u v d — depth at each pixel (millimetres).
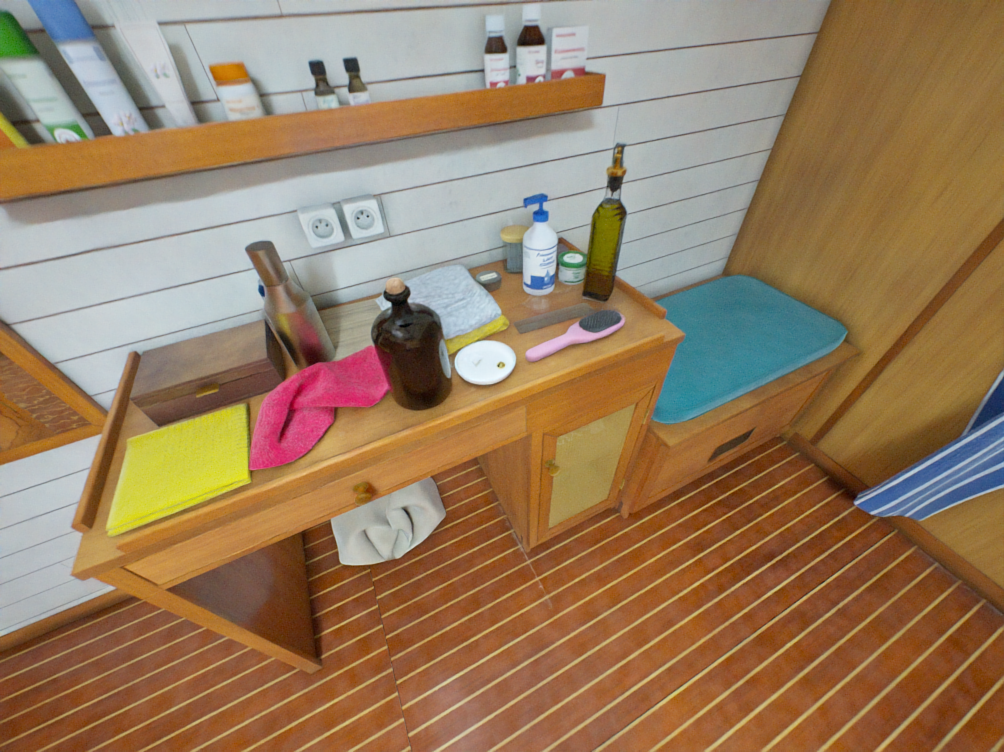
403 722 940
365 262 852
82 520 504
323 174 715
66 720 968
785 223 1218
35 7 437
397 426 617
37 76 465
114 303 698
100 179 515
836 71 989
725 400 995
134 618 1126
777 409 1218
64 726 959
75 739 941
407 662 1025
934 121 868
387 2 610
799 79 1063
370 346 720
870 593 1097
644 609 1091
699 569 1160
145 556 518
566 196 974
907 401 1088
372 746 911
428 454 650
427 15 641
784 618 1062
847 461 1293
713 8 839
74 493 889
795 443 1436
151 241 666
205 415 631
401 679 1000
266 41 579
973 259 883
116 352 748
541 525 1075
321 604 1133
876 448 1200
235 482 543
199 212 670
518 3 687
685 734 905
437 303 762
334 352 740
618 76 841
